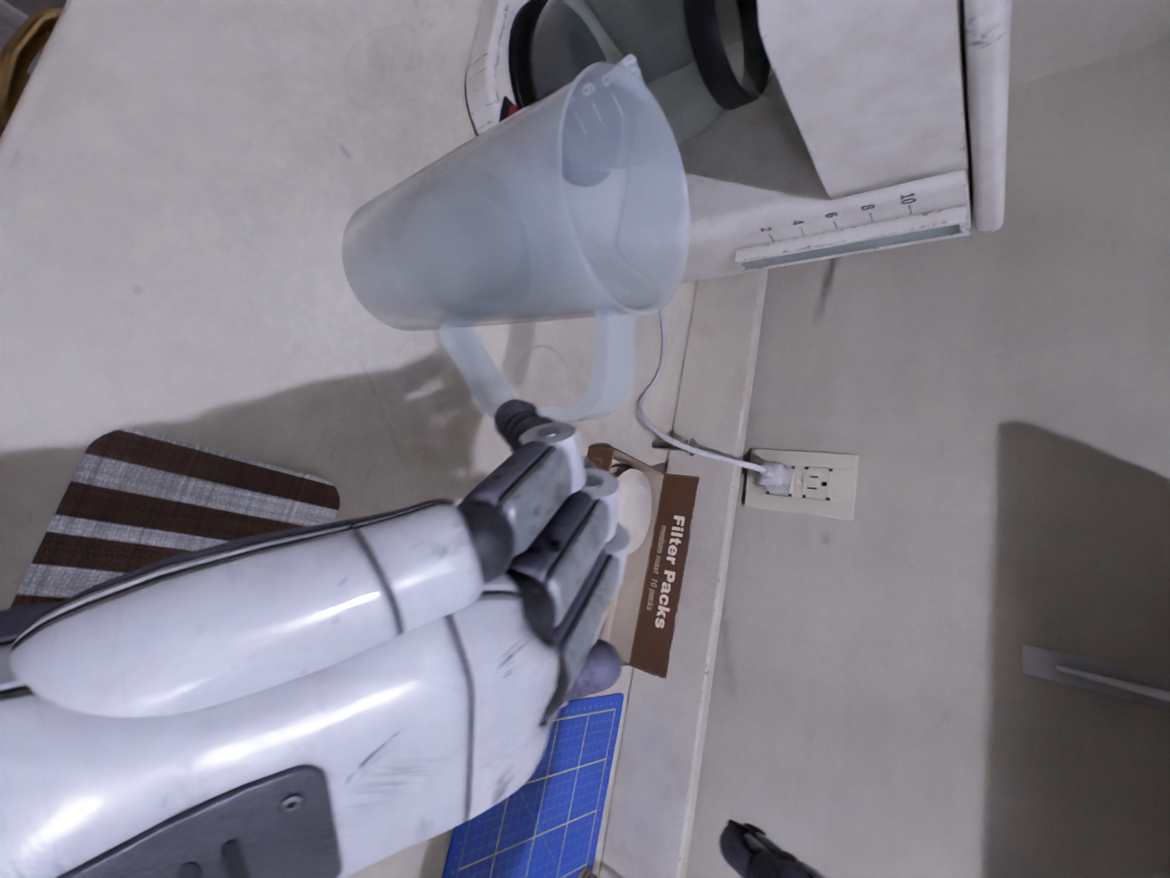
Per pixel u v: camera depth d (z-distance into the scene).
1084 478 0.433
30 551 0.221
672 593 0.527
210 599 0.072
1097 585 0.412
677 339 0.656
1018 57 0.522
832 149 0.314
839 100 0.279
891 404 0.538
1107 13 0.470
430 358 0.373
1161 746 0.370
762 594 0.564
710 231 0.428
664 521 0.557
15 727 0.062
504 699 0.093
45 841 0.061
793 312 0.632
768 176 0.399
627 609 0.552
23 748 0.062
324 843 0.082
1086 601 0.413
